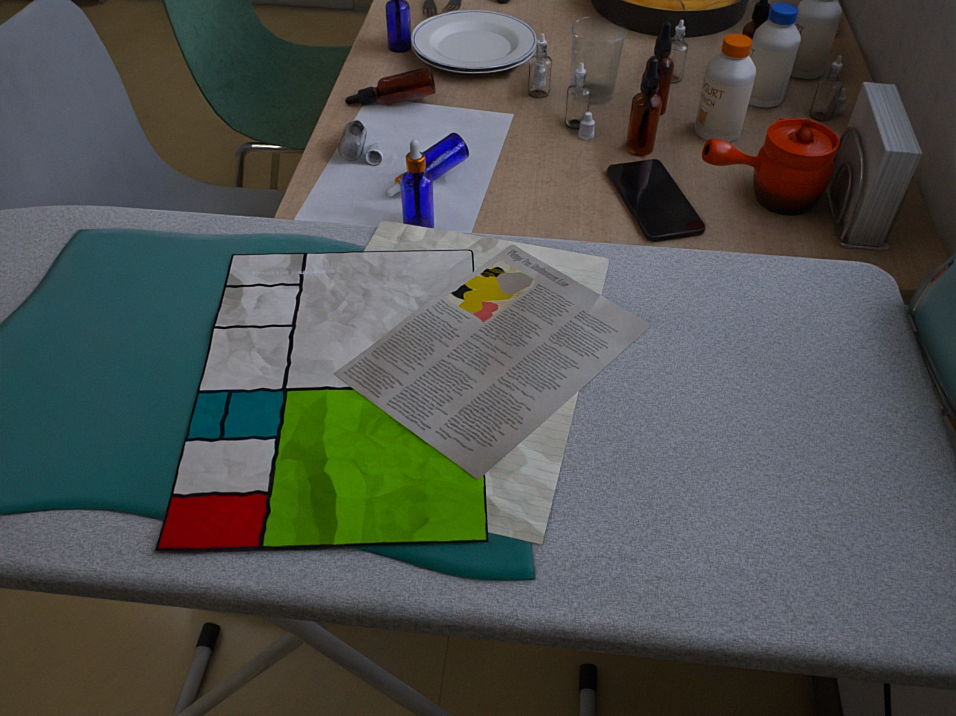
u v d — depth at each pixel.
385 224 0.779
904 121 0.934
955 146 1.056
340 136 1.141
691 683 1.382
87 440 0.604
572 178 1.077
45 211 0.791
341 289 0.715
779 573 0.536
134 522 0.558
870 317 0.700
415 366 0.653
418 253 0.748
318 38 2.942
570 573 0.535
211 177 2.360
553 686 1.377
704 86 1.105
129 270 0.732
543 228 1.006
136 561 0.539
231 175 2.367
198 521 0.557
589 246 0.761
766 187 1.007
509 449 0.598
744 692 1.373
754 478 0.587
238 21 1.801
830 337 0.683
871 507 0.571
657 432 0.614
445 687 1.375
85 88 1.362
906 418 0.625
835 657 0.501
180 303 0.704
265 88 1.791
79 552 0.543
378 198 1.044
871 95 0.973
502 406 0.626
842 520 0.563
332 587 0.527
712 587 0.529
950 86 1.083
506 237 0.770
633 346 0.674
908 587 0.530
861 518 0.565
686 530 0.557
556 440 0.607
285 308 0.699
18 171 1.239
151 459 0.592
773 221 1.018
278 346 0.669
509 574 0.532
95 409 0.624
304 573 0.534
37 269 0.734
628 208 1.029
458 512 0.562
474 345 0.668
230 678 1.168
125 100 1.459
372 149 1.081
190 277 0.726
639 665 1.403
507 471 0.587
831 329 0.689
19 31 1.225
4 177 1.215
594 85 1.241
